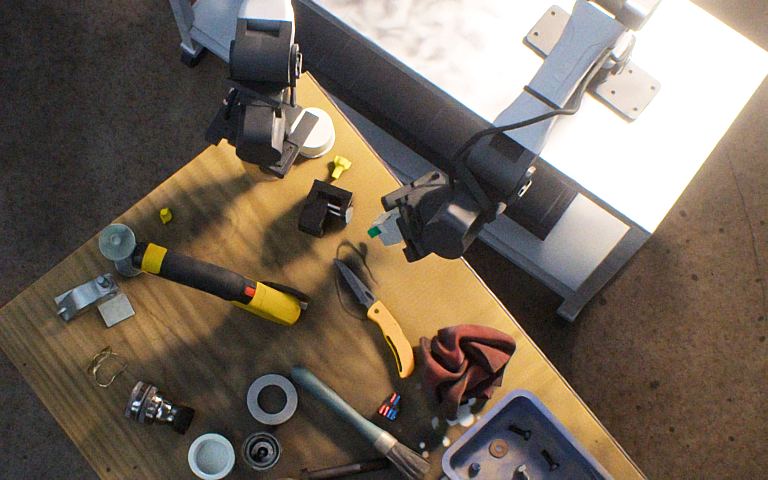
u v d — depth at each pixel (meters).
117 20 3.151
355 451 2.118
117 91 3.125
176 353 2.157
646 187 2.149
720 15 3.072
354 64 2.770
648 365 2.965
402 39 2.207
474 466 2.101
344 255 2.165
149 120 3.111
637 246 2.232
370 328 2.145
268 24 1.793
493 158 1.802
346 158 2.188
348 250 2.166
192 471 2.128
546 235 2.746
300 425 2.129
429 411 2.121
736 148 3.025
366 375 2.134
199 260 2.052
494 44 2.197
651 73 2.175
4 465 3.013
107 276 2.078
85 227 3.082
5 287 3.072
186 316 2.165
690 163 2.150
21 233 3.089
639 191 2.148
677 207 3.013
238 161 2.197
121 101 3.121
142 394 2.097
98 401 2.153
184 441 2.136
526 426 2.105
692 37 2.180
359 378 2.134
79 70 3.138
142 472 2.132
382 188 2.177
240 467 2.124
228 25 2.904
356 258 2.163
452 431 2.114
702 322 2.972
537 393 2.116
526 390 2.072
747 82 2.164
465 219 1.810
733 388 2.948
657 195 2.146
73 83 3.134
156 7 3.150
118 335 2.166
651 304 2.985
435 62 2.198
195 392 2.146
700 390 2.951
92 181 3.097
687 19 2.185
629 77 2.166
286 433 2.128
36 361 2.168
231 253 2.176
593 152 2.162
